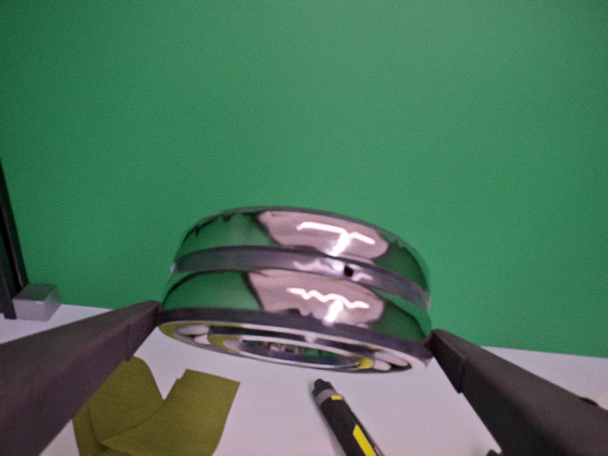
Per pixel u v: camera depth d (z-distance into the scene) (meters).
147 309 0.119
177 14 0.357
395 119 0.409
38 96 0.389
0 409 0.061
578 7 0.362
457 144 0.425
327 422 0.420
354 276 0.098
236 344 0.142
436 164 0.435
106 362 0.094
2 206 0.432
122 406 0.394
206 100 0.395
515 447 0.080
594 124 0.418
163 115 0.401
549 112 0.410
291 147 0.421
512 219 0.473
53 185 0.436
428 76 0.389
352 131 0.414
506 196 0.458
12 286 0.466
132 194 0.444
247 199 0.451
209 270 0.101
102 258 0.486
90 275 0.498
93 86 0.385
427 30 0.368
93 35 0.363
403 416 0.443
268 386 0.451
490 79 0.392
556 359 0.579
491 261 0.504
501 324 0.559
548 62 0.385
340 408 0.410
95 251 0.480
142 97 0.392
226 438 0.385
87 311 0.516
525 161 0.436
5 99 0.389
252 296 0.092
